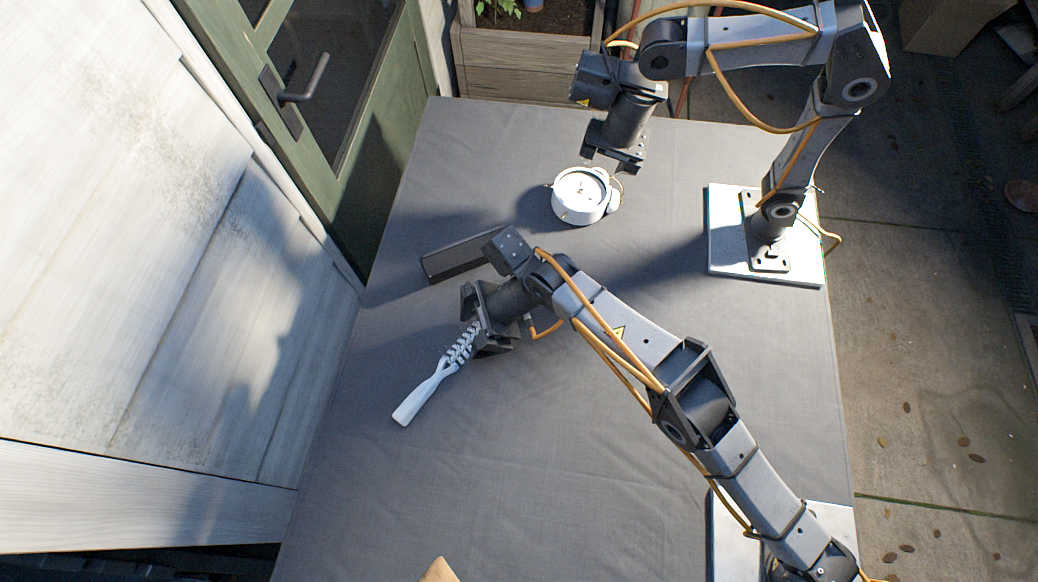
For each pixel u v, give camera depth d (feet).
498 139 3.681
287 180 3.124
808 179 2.623
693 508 2.547
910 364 5.310
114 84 1.917
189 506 2.600
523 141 3.666
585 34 5.942
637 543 2.483
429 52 5.649
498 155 3.613
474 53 6.001
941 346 5.390
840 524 2.456
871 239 6.004
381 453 2.705
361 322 3.052
